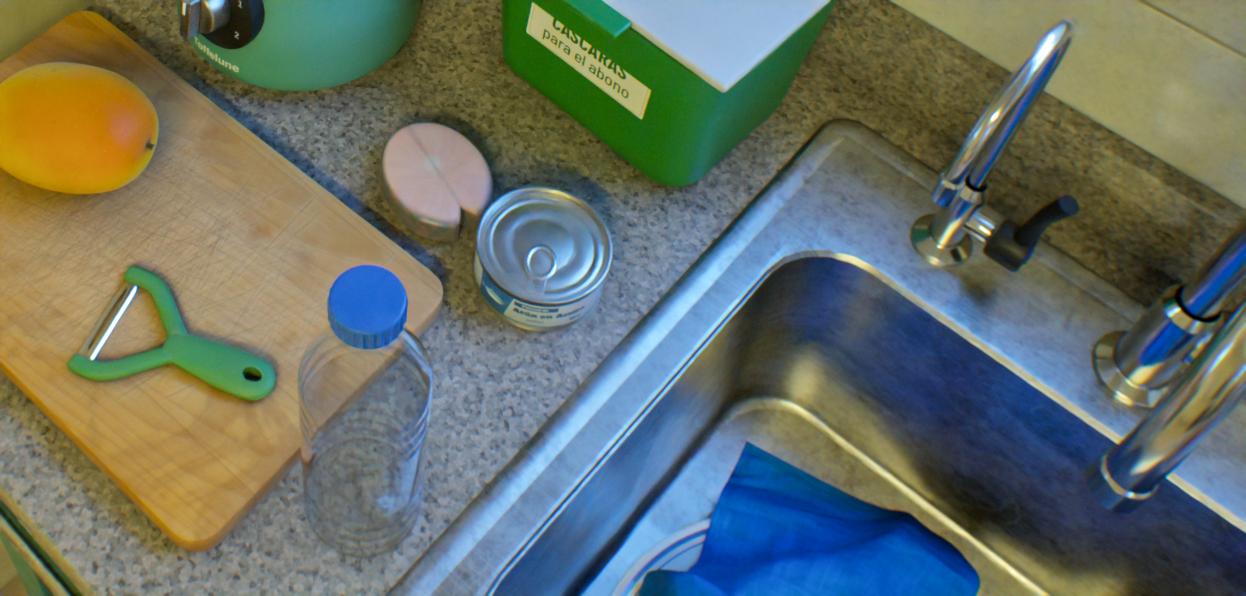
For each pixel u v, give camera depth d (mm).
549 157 938
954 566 878
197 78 980
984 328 853
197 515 754
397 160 904
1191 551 808
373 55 957
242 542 762
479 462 794
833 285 906
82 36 981
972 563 927
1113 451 592
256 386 792
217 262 859
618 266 881
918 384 902
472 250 888
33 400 808
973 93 912
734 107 857
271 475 769
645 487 921
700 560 901
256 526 768
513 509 774
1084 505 850
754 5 835
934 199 710
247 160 911
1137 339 804
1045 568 903
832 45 981
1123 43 834
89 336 822
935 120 950
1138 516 824
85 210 884
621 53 860
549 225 863
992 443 880
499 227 862
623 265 882
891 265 882
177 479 767
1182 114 832
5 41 1058
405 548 761
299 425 789
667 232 899
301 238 872
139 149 858
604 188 921
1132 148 862
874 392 936
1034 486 873
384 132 950
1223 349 538
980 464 898
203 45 963
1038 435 849
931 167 936
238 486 765
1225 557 792
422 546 762
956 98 925
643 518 944
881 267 881
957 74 913
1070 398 822
